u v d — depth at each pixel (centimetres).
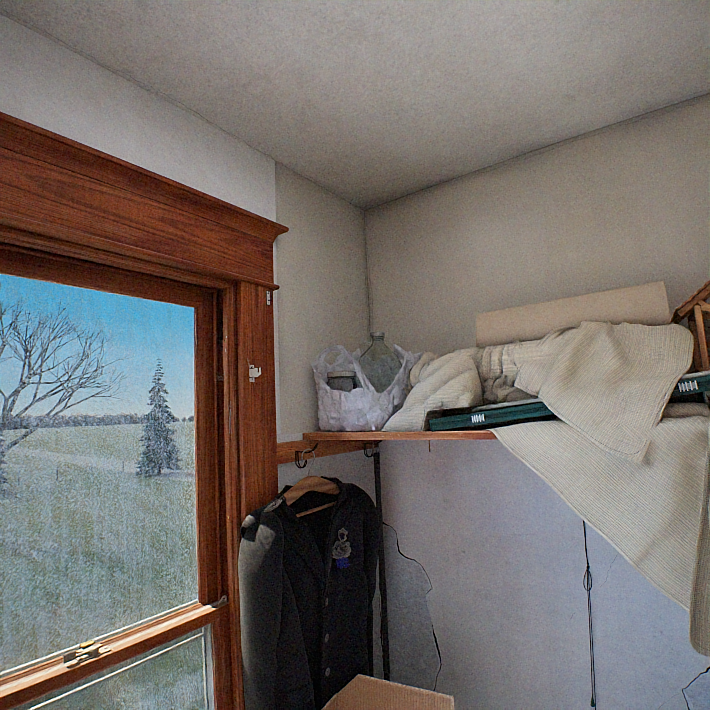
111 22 79.9
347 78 99.8
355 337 156.1
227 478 109.4
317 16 82.4
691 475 73.0
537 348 102.2
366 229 168.3
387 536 153.5
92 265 92.6
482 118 116.2
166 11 78.7
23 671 75.2
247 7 79.4
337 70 97.1
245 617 96.6
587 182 122.5
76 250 84.2
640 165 114.5
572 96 107.7
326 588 113.9
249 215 114.5
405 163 137.5
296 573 110.7
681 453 73.5
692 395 104.6
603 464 81.0
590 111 113.7
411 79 100.9
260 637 94.5
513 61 95.8
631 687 106.4
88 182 84.5
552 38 89.2
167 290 108.0
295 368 129.9
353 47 90.7
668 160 110.6
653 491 75.5
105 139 90.1
